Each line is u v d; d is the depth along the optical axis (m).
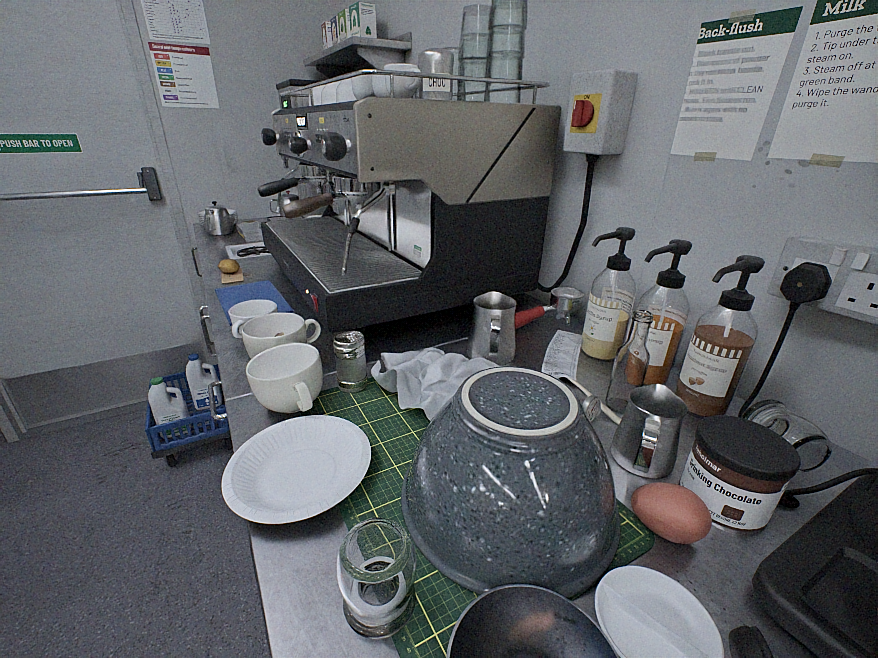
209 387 0.865
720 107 0.652
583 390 0.687
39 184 1.645
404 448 0.576
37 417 1.944
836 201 0.557
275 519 0.446
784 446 0.457
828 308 0.555
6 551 1.399
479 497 0.387
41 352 1.857
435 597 0.394
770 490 0.432
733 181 0.658
